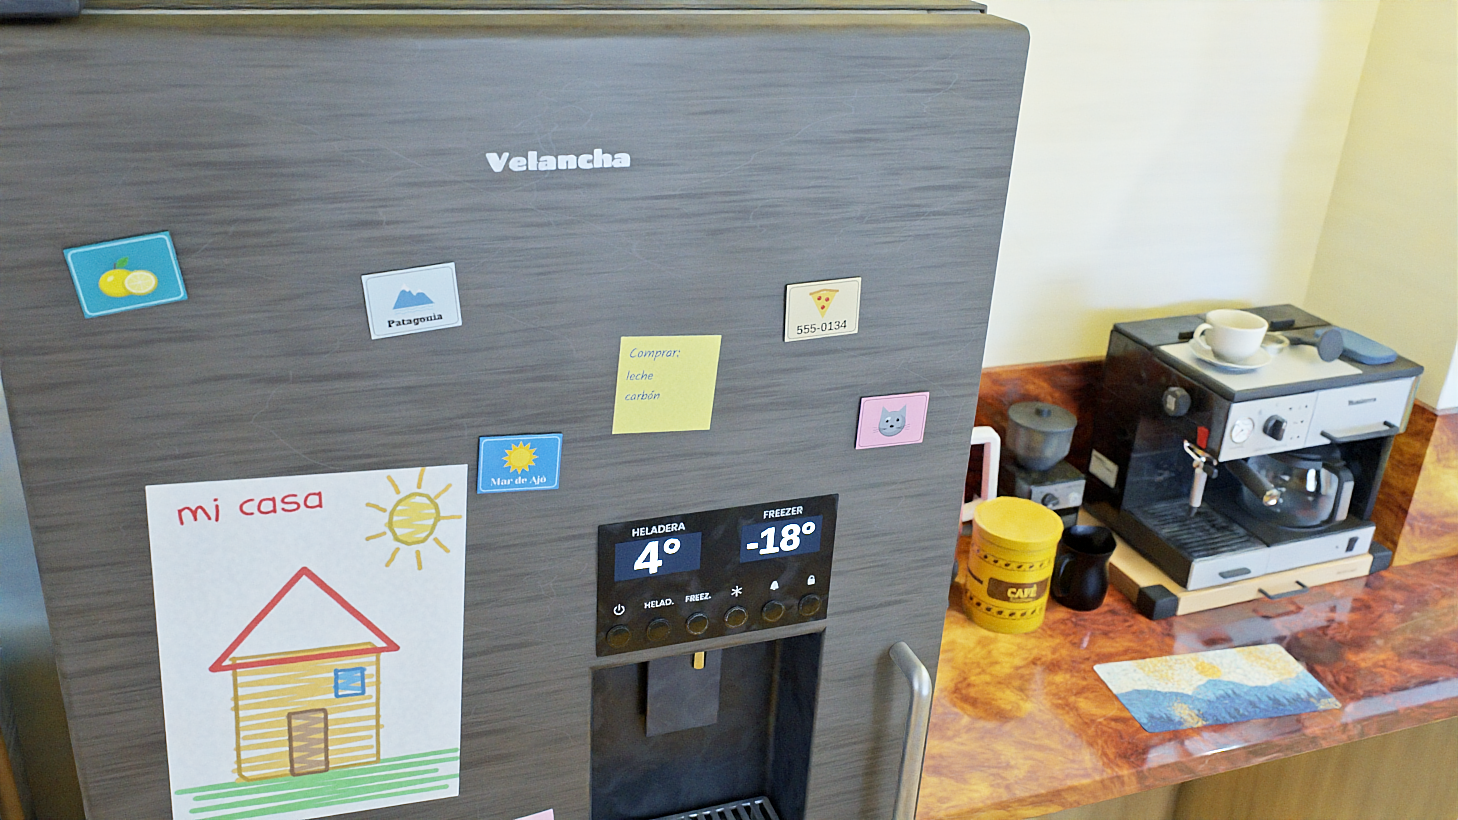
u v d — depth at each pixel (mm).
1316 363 1847
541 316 900
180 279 804
